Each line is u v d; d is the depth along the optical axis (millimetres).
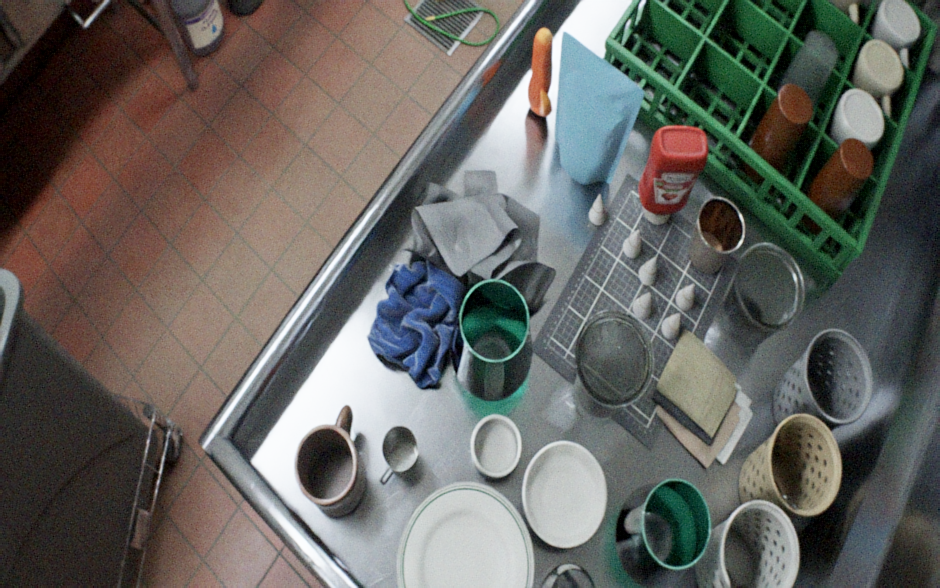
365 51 2272
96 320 1982
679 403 1026
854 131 1069
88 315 1987
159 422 1723
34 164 2145
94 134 2178
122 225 2077
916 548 662
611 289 1096
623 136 1043
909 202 1159
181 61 2098
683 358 1051
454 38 2279
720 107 1191
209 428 950
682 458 1020
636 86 951
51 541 1262
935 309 874
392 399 1042
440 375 1031
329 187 2120
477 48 2280
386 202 1057
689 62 1127
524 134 1180
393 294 1055
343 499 915
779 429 899
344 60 2261
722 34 1235
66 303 1997
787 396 986
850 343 938
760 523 912
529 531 988
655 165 1003
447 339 1033
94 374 1932
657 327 1078
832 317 1090
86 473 1386
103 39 2298
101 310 1992
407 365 1040
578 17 1257
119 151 2157
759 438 1030
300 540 906
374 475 1008
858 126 1076
